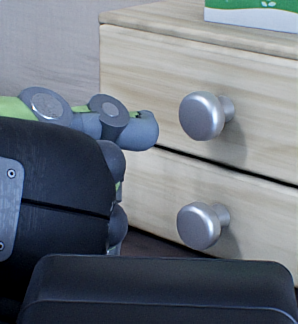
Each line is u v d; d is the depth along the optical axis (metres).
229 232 0.597
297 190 0.557
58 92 0.872
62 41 0.852
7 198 0.312
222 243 0.603
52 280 0.258
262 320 0.241
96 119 0.370
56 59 0.863
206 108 0.548
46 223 0.321
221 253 0.606
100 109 0.375
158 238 0.656
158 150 0.625
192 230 0.579
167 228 0.633
